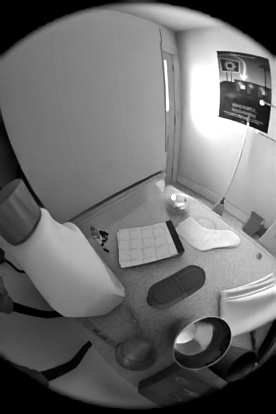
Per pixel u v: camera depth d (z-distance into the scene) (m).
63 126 0.268
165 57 0.671
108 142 0.393
